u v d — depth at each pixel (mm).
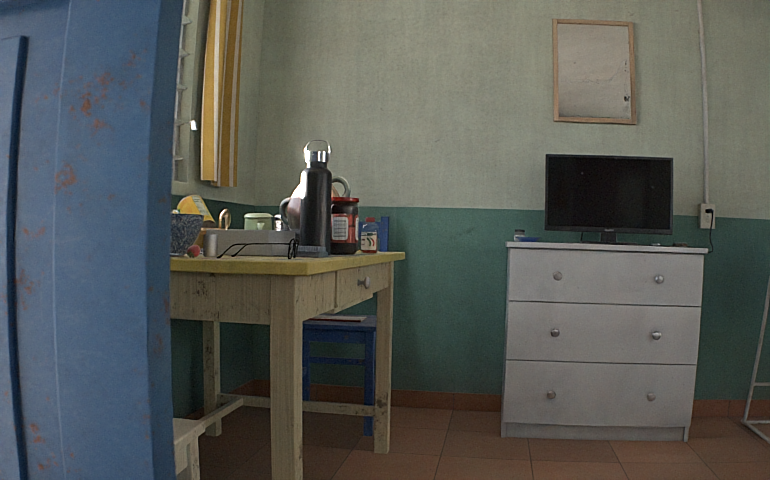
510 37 2771
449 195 2856
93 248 451
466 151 2833
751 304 2645
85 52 445
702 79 2621
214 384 2358
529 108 2775
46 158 471
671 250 2294
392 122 2882
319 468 2086
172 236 1253
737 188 2632
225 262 1141
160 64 443
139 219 444
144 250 445
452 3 2806
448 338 2889
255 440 2355
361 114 2904
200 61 2347
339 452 2261
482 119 2813
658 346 2331
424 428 2593
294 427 1173
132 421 454
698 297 2296
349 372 2974
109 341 453
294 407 1171
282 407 1174
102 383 456
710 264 2671
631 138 2705
